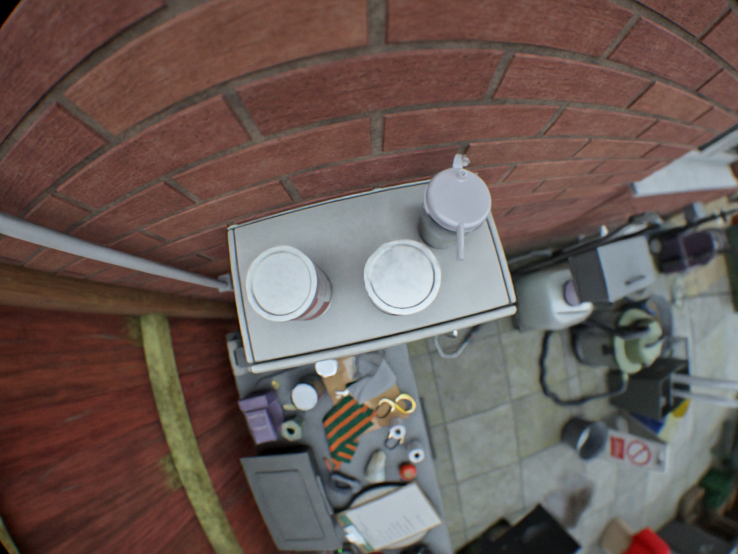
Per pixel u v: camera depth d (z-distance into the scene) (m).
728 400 0.695
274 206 0.370
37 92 0.066
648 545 0.900
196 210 0.311
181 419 0.615
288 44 0.138
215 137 0.202
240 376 0.863
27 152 0.096
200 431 0.731
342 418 0.844
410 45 0.161
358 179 0.356
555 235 1.226
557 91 0.220
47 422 0.248
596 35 0.137
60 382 0.310
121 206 0.235
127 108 0.130
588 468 1.487
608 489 1.451
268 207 0.368
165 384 0.604
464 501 1.474
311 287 0.271
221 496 0.694
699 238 1.209
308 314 0.302
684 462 1.439
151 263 0.363
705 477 1.340
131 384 0.515
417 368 1.592
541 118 0.271
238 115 0.191
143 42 0.090
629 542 1.091
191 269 0.526
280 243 0.388
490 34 0.151
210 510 0.562
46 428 0.240
